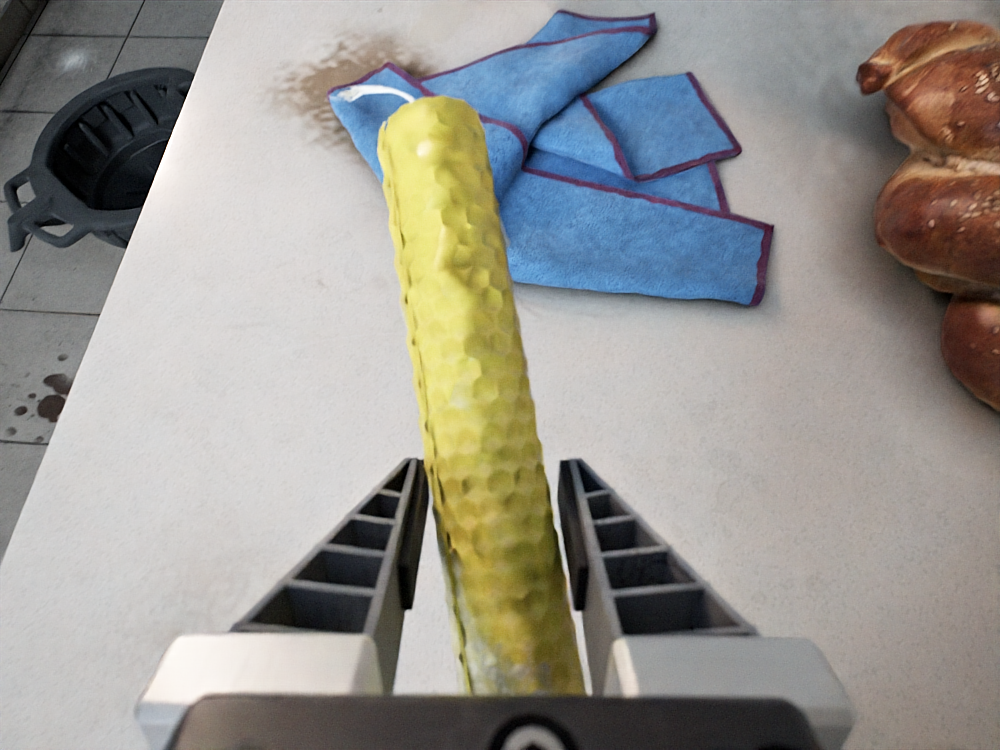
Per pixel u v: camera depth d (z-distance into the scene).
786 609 0.220
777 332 0.267
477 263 0.116
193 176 0.322
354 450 0.253
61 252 1.305
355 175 0.317
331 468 0.250
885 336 0.264
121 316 0.287
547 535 0.111
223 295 0.289
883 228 0.263
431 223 0.117
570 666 0.107
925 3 0.350
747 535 0.231
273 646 0.073
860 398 0.252
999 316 0.228
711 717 0.052
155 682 0.069
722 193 0.297
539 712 0.052
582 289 0.281
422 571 0.232
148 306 0.288
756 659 0.072
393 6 0.372
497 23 0.361
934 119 0.250
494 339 0.114
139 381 0.272
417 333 0.120
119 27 1.612
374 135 0.311
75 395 0.270
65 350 1.202
